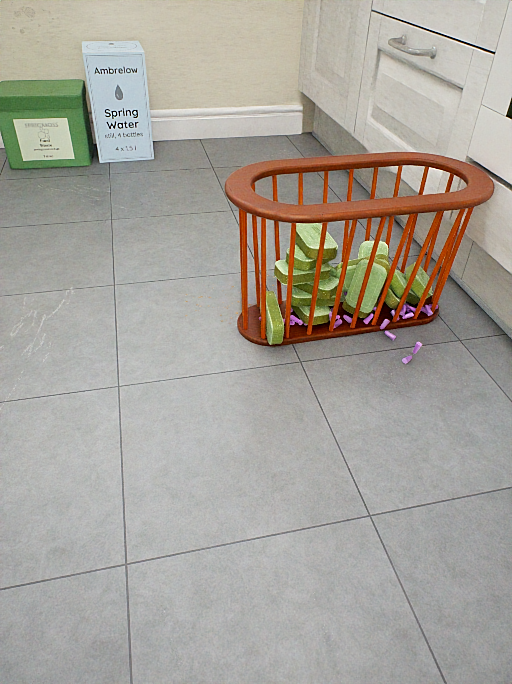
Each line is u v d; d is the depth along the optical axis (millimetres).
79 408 803
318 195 1456
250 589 593
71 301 1024
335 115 1484
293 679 524
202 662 533
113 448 744
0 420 779
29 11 1492
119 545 630
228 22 1622
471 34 879
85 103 1586
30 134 1491
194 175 1544
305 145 1780
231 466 726
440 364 907
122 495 684
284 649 545
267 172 864
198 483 702
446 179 998
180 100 1728
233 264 1151
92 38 1567
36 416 788
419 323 990
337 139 1664
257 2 1607
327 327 961
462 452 756
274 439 766
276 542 639
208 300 1040
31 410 797
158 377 862
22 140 1497
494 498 697
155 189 1457
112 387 841
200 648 543
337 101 1458
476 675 531
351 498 691
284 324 965
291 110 1817
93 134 1717
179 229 1274
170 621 563
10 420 780
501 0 802
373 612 577
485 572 616
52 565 608
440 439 774
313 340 946
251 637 553
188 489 694
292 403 824
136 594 585
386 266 886
